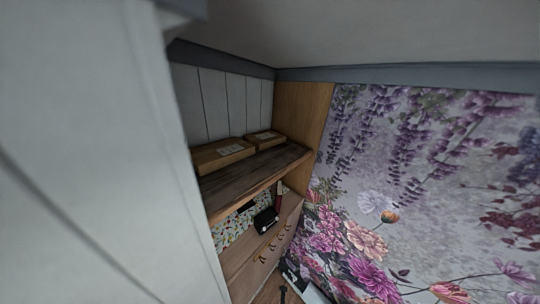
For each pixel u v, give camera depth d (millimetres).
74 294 151
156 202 197
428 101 461
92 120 124
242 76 728
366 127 628
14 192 100
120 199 161
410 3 181
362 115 626
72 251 139
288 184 1143
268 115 1021
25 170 101
